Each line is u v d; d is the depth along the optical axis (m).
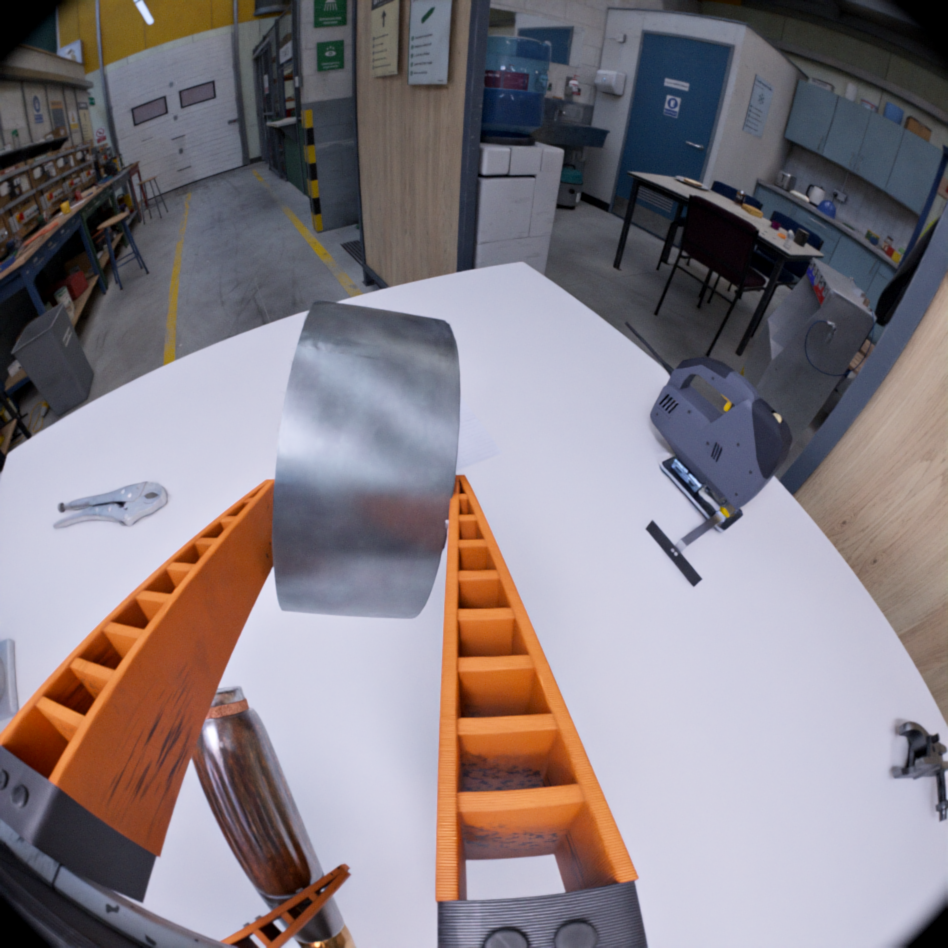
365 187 1.784
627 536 0.503
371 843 0.281
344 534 0.109
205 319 2.108
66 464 0.507
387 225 1.746
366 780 0.321
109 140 3.576
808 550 0.498
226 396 0.615
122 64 2.618
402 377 0.114
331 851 0.270
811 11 1.209
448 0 0.660
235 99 4.466
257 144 5.454
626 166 3.177
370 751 0.339
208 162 5.128
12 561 0.382
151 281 2.538
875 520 0.495
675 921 0.221
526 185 1.190
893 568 0.474
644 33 2.052
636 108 2.682
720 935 0.198
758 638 0.420
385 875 0.262
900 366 0.384
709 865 0.259
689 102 2.244
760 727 0.352
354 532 0.109
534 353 0.714
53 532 0.428
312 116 2.127
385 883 0.256
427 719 0.364
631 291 2.503
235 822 0.089
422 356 0.120
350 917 0.227
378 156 1.519
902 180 1.628
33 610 0.349
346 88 2.070
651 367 0.721
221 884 0.221
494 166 1.084
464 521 0.105
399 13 0.864
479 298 0.823
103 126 3.291
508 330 0.754
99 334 2.083
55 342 1.330
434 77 0.916
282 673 0.376
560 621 0.434
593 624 0.433
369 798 0.310
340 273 2.426
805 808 0.279
